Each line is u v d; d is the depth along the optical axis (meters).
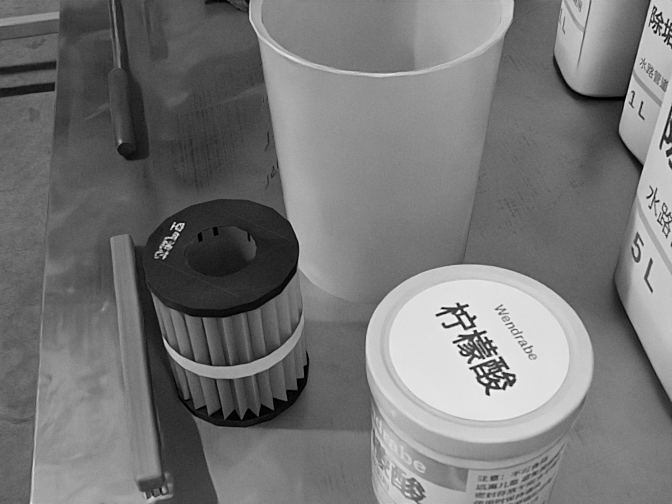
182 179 0.611
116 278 0.521
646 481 0.431
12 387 1.534
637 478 0.433
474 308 0.375
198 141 0.643
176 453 0.451
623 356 0.488
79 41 0.750
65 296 0.533
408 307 0.376
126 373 0.458
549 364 0.352
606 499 0.425
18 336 1.618
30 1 2.545
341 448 0.450
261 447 0.452
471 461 0.342
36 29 2.040
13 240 1.808
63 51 0.739
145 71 0.713
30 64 2.297
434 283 0.386
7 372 1.558
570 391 0.341
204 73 0.708
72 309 0.526
